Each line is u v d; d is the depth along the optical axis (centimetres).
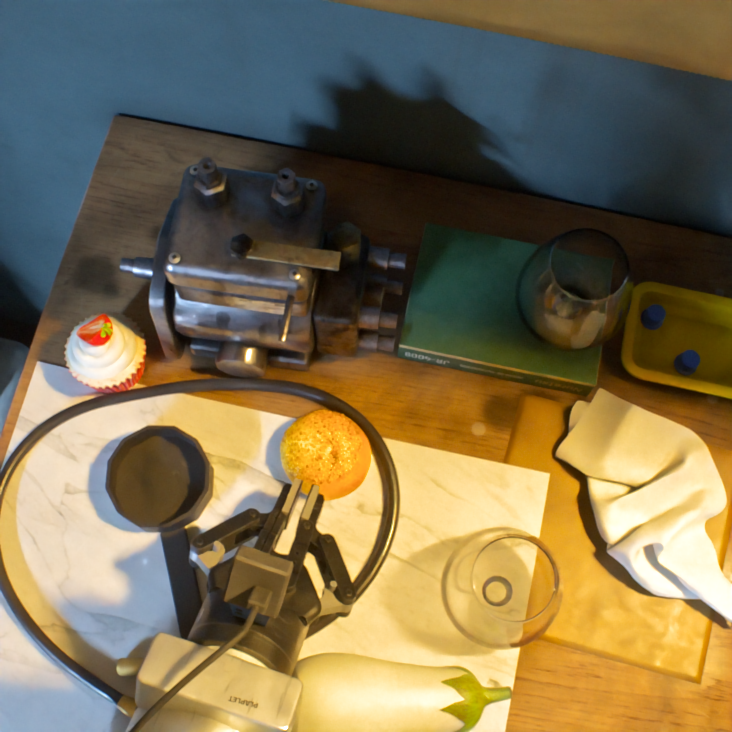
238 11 74.4
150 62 83.6
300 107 85.3
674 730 74.4
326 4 71.5
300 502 80.1
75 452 81.3
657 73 70.3
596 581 78.2
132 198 89.3
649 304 85.6
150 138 91.4
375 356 84.4
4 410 150.9
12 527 79.2
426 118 82.6
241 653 61.3
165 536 78.4
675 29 45.1
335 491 78.2
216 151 90.9
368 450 79.5
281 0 72.1
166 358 84.2
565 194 89.1
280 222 69.4
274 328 76.0
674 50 46.5
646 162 81.3
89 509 79.7
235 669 56.8
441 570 78.3
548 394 83.4
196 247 68.7
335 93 82.1
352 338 77.4
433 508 80.0
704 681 75.6
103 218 88.6
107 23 79.4
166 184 89.8
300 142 90.8
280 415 82.5
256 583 58.7
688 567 76.1
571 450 80.3
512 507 80.1
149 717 53.3
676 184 83.3
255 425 82.2
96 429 82.0
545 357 81.1
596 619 77.2
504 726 74.4
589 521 79.8
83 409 81.5
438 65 75.4
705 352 84.4
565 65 72.0
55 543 78.8
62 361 84.1
